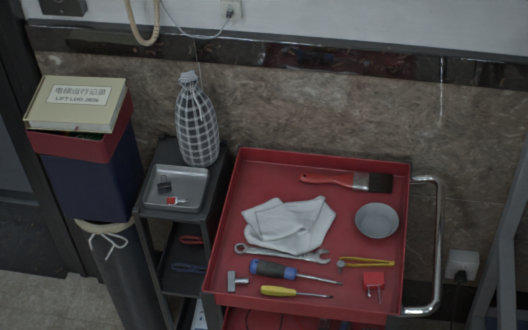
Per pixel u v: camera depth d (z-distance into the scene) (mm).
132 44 1661
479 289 2074
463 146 1743
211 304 1572
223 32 1614
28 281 2496
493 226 1948
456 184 1848
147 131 1893
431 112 1679
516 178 1702
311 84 1678
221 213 1846
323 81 1665
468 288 2177
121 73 1751
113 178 1688
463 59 1537
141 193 1743
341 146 1815
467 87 1605
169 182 1738
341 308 1505
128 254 1948
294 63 1626
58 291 2467
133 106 1831
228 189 1723
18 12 1652
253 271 1603
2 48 1742
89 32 1654
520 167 1666
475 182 1831
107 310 2413
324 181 1772
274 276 1599
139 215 1705
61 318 2397
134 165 1825
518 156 1736
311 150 1844
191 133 1680
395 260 1631
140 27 1639
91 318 2395
